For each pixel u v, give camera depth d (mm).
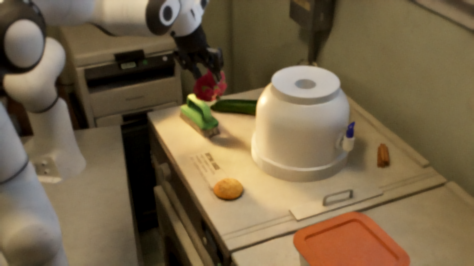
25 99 1348
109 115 2231
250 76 2639
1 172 854
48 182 1568
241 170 1449
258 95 1777
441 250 1210
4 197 923
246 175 1431
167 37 2153
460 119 1397
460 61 1344
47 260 981
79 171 1612
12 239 871
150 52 2131
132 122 2290
